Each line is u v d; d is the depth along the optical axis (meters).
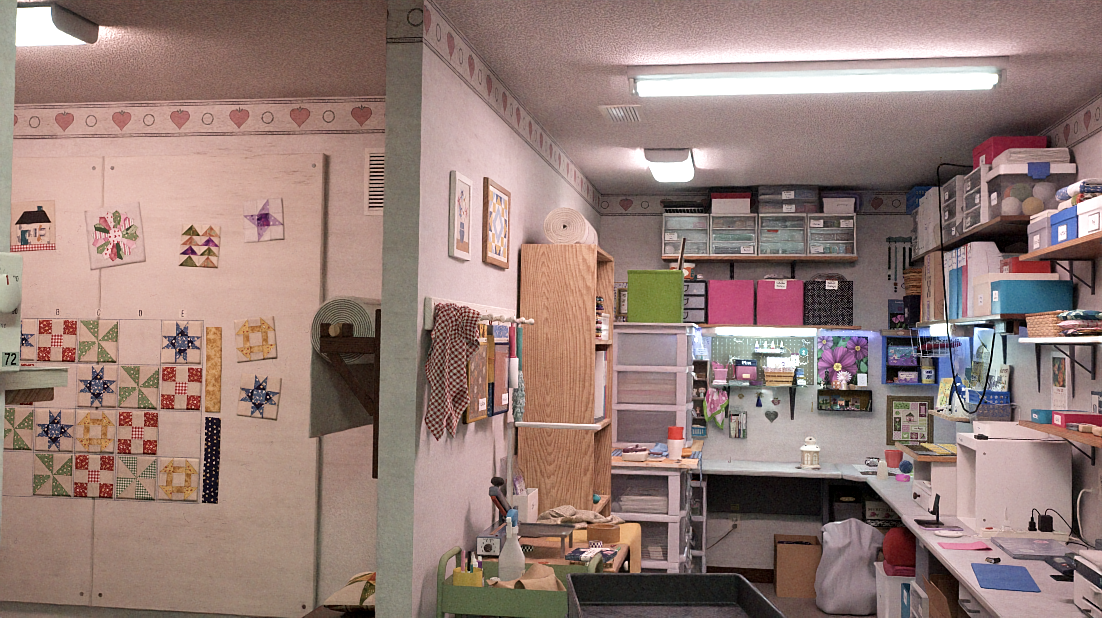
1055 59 3.461
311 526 4.089
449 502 3.178
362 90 4.042
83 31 3.160
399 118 2.862
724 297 6.284
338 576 4.094
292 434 4.113
